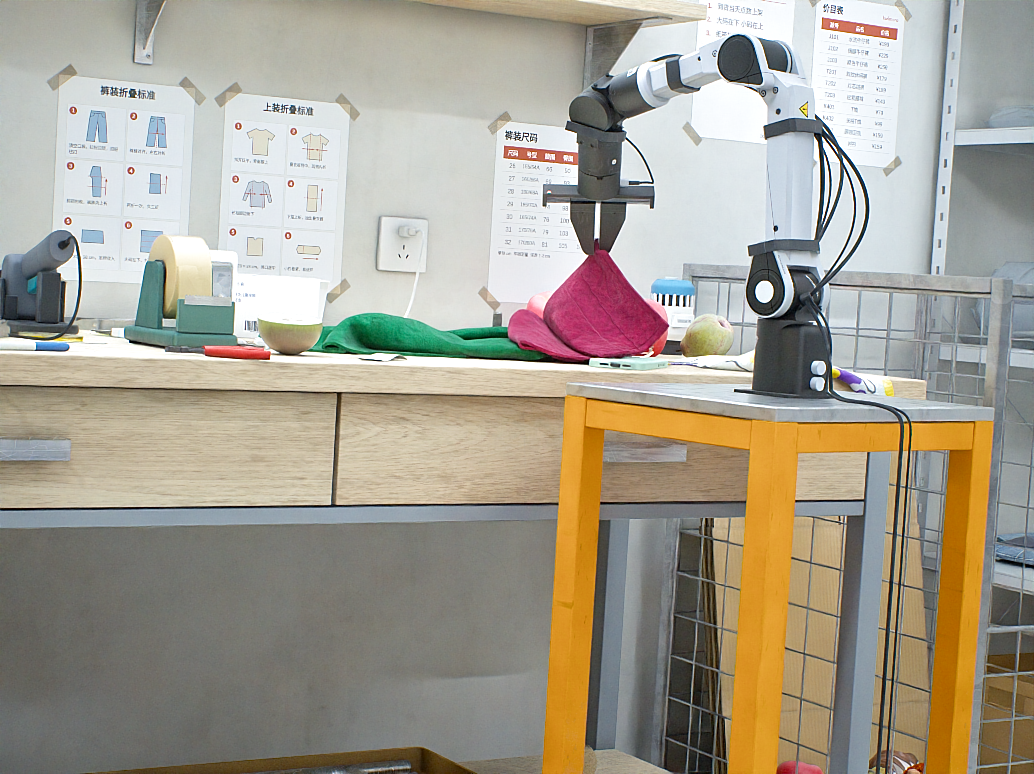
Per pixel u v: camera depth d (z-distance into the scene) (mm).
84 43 2912
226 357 2274
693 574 3562
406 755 3126
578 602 2405
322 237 3133
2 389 2163
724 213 3531
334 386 2332
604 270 2709
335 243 3146
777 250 2362
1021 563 3738
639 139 3426
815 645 3509
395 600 3254
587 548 2407
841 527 3571
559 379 2491
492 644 3357
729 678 3404
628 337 2680
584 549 2404
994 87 3837
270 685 3151
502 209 3297
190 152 3009
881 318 3738
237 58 3036
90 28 2915
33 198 2893
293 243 3108
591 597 2419
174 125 2993
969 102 3807
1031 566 3704
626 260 3433
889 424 2283
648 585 3513
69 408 2203
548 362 2661
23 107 2874
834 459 2773
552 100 3330
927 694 3629
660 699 3461
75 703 2988
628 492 2598
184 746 3084
